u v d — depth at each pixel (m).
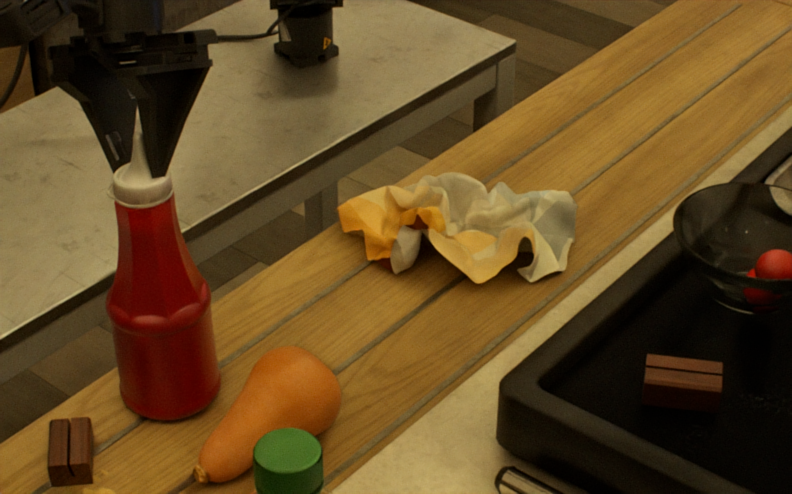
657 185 1.337
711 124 1.432
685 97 1.478
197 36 0.918
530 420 0.921
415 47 1.647
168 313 1.012
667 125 1.429
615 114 1.447
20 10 0.896
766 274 0.968
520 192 1.326
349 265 1.231
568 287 1.206
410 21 1.703
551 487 0.910
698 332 1.001
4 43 0.916
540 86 3.071
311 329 1.159
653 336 0.997
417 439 0.978
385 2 1.746
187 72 0.978
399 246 1.202
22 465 1.024
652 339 0.995
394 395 1.092
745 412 0.931
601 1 3.427
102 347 2.339
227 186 1.403
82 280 1.275
